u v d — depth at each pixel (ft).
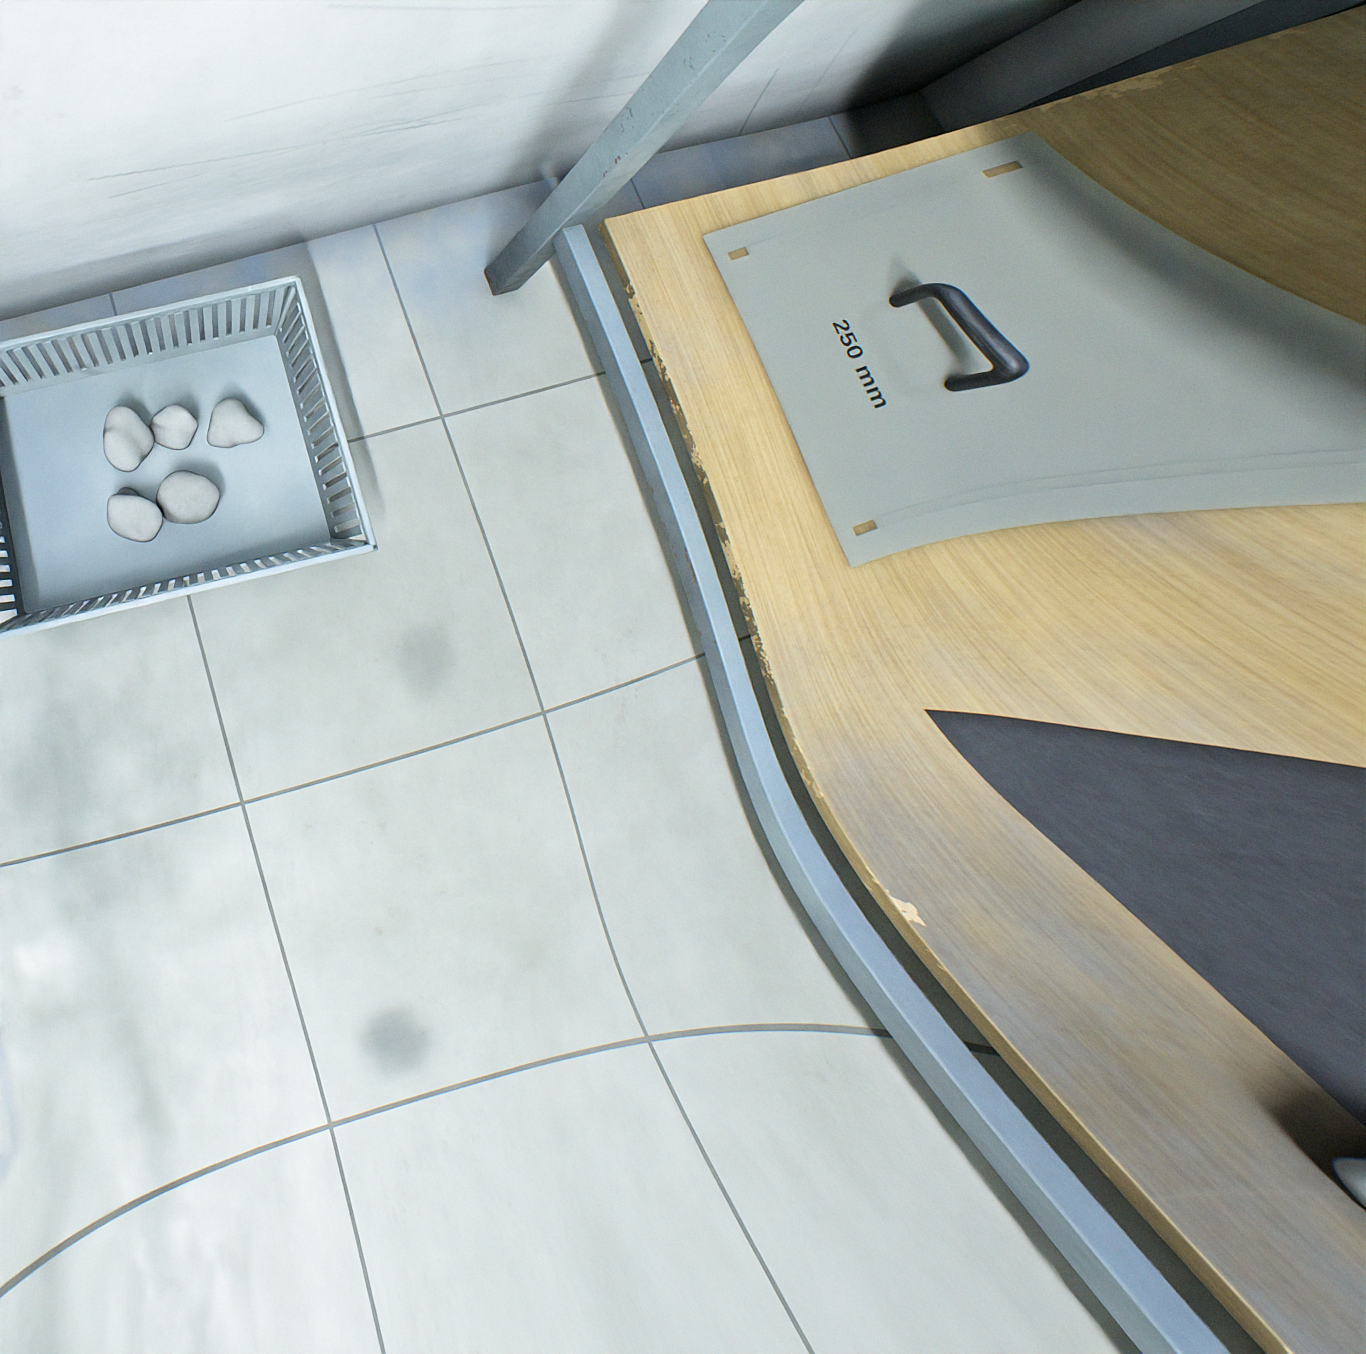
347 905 2.324
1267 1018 1.775
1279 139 2.188
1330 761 1.872
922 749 1.847
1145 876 1.809
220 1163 2.163
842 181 2.210
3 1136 2.190
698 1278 2.139
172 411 2.559
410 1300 2.117
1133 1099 1.741
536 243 2.377
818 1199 2.172
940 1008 2.252
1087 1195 1.754
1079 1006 1.762
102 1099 2.202
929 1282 2.163
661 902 2.289
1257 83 2.224
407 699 2.463
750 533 1.978
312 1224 2.137
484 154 2.529
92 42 1.558
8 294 2.589
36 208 2.113
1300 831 1.840
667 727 2.415
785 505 1.992
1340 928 1.810
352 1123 2.175
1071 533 1.964
